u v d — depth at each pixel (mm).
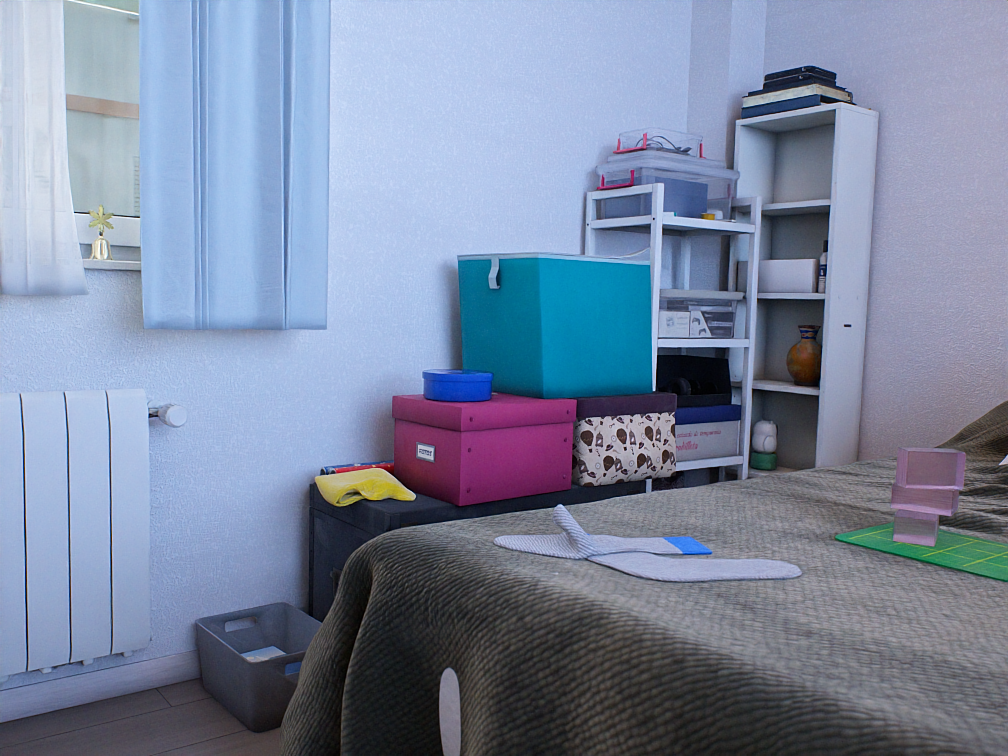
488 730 932
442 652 1052
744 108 2791
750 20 2910
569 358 2207
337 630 1186
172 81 1783
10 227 1725
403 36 2349
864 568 1082
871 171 2643
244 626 2224
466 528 1217
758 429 2859
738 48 2887
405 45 2355
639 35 2849
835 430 2645
